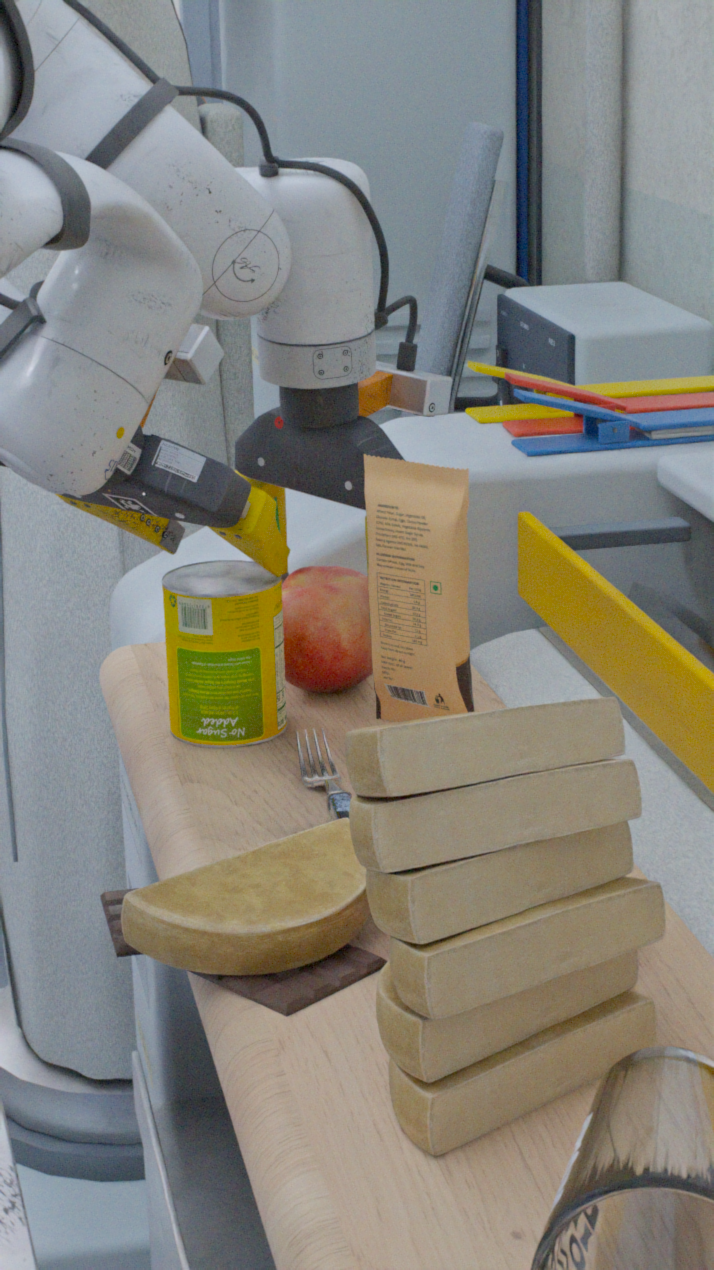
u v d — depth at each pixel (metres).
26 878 2.137
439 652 1.333
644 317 1.938
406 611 1.336
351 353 1.343
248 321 2.095
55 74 1.199
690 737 1.261
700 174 2.155
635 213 2.355
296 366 1.341
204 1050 1.689
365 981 1.051
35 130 1.206
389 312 1.380
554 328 1.934
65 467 1.048
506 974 0.901
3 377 1.055
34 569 2.020
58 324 1.051
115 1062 2.186
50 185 0.973
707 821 1.247
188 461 1.211
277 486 1.447
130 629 1.643
